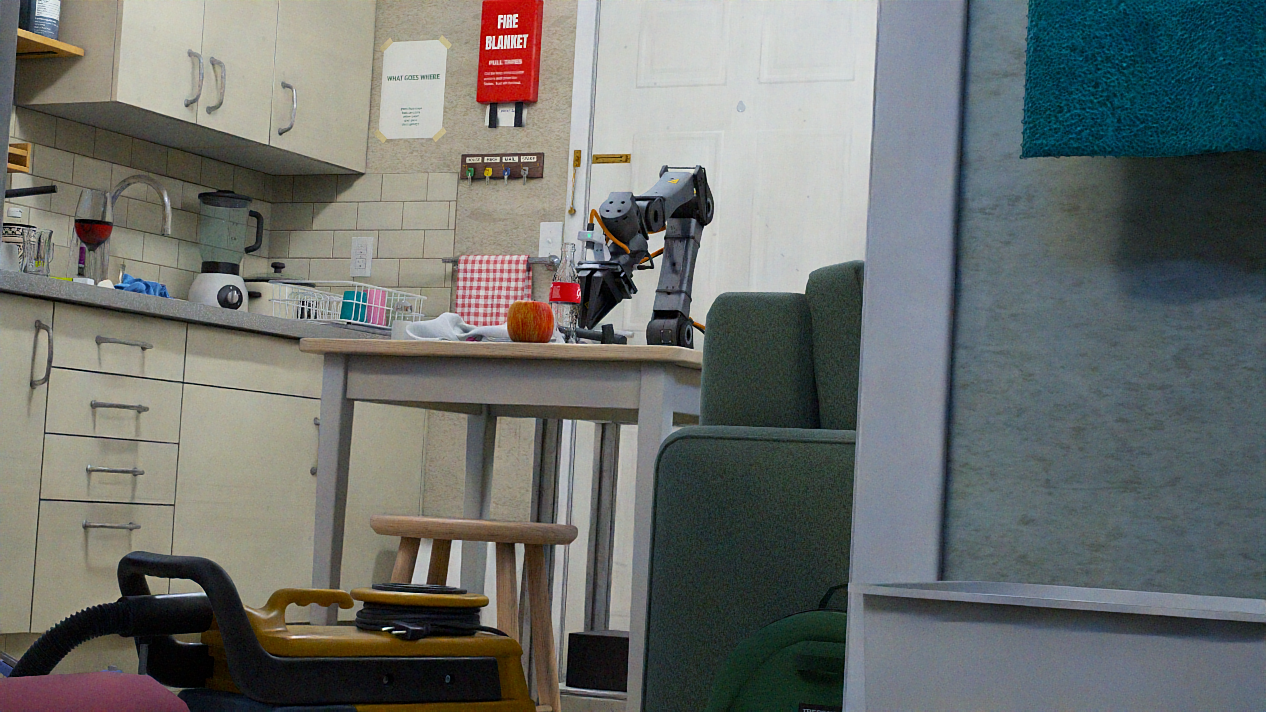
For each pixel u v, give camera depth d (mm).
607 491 4419
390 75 6384
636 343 5971
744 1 5918
